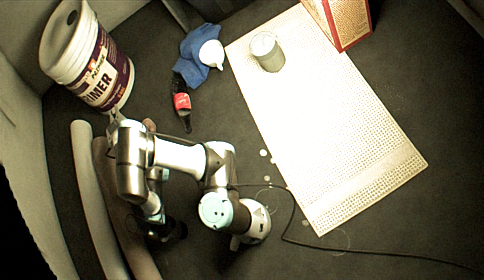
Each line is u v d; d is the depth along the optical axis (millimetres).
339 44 1081
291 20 1190
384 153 947
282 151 940
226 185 702
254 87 1049
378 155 944
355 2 1004
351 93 1045
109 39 929
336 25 1013
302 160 928
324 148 951
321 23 1103
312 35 1157
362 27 1105
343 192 884
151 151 587
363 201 872
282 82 1061
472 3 1225
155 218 629
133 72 1056
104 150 800
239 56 1110
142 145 571
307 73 1080
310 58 1109
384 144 961
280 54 1050
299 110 1012
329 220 839
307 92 1044
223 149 758
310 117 1001
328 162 929
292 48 1129
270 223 821
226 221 643
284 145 950
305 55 1115
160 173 720
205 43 1068
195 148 705
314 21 1187
